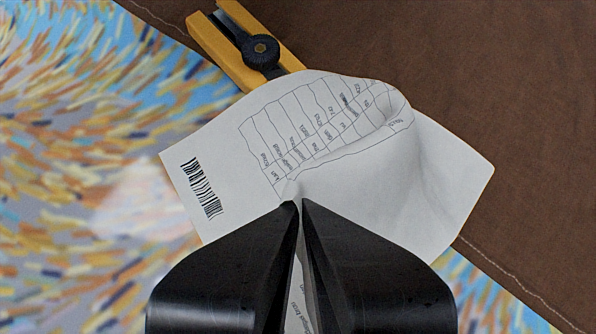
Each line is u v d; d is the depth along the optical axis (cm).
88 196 22.3
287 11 27.1
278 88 22.7
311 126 21.6
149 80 25.2
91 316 19.8
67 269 20.7
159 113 24.3
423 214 19.7
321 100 21.8
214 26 24.6
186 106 24.5
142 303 20.2
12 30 27.2
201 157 23.0
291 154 21.8
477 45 26.3
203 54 25.8
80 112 24.3
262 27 24.6
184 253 21.2
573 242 21.3
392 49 26.0
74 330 19.4
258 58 22.6
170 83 25.1
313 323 14.3
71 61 25.8
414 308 6.9
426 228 19.6
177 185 22.5
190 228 21.7
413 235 18.9
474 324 19.8
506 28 27.1
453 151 23.2
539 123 24.2
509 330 19.6
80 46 26.3
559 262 20.9
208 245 9.6
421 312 6.9
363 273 8.1
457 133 23.8
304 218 13.9
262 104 22.6
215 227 21.7
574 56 26.4
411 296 7.1
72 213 21.9
